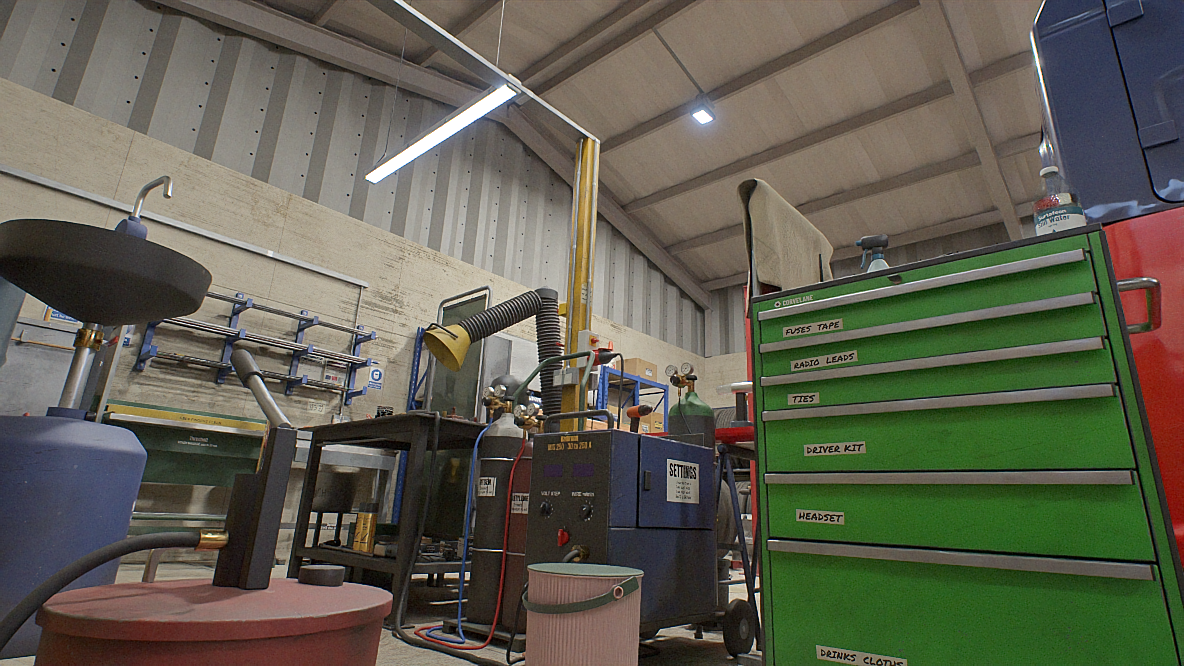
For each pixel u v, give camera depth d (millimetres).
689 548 2112
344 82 6310
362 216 6213
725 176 8258
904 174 7769
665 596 1969
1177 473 1425
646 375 8432
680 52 6930
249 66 5598
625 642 1485
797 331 1407
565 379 3118
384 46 6694
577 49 6885
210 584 640
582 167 3532
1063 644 967
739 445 2705
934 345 1204
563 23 6669
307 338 5540
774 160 7832
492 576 2401
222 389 4952
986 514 1078
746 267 10271
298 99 5901
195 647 503
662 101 7624
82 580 1461
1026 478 1031
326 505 3520
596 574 1483
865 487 1224
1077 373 1041
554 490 2019
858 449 1250
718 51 6850
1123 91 1709
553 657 1452
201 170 5108
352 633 594
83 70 4647
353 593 668
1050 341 1078
